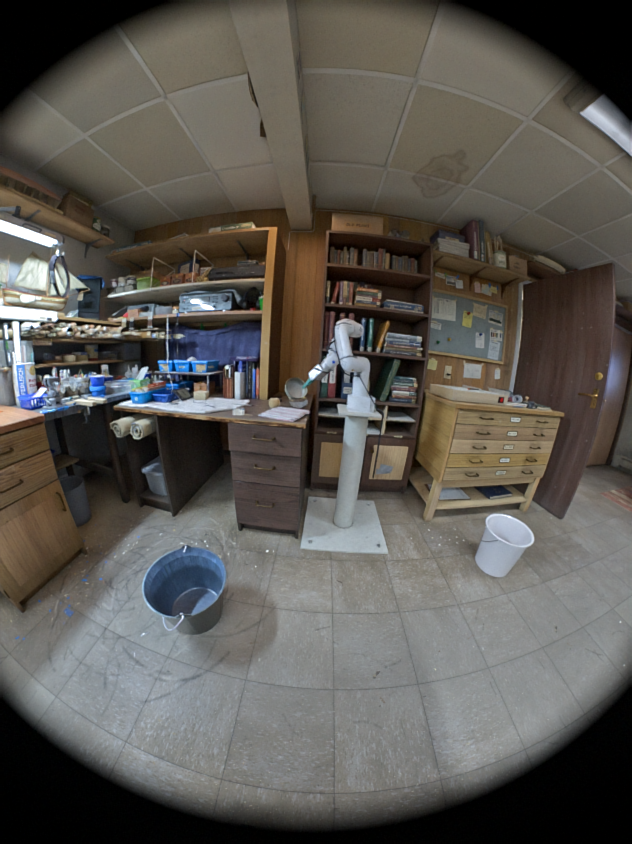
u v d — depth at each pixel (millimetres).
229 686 415
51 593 484
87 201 900
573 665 272
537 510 1266
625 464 1548
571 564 717
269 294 1337
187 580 752
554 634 423
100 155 660
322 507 1470
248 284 1391
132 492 1350
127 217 1361
